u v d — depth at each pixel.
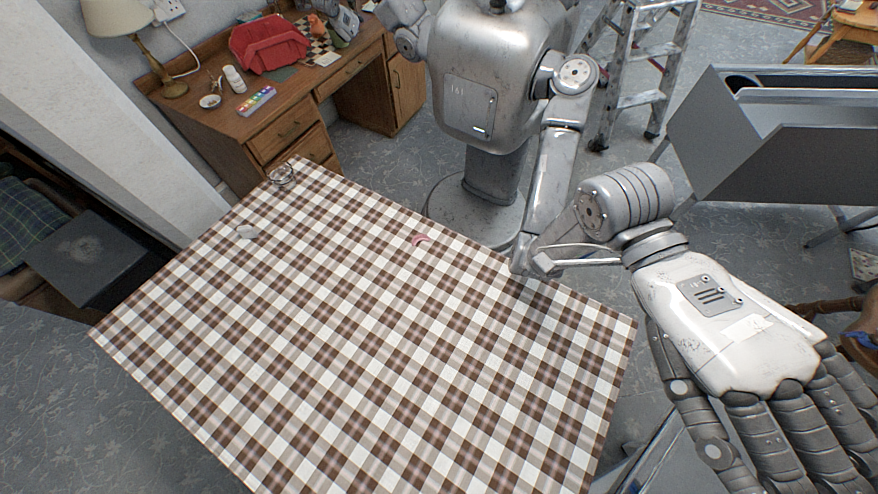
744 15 3.050
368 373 0.789
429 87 2.575
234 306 0.887
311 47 1.442
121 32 1.079
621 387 1.407
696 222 1.847
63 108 0.708
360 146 2.237
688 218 1.863
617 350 0.804
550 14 0.785
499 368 0.788
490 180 1.491
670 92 1.970
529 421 0.728
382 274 0.929
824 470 0.223
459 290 0.898
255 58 1.345
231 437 0.724
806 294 1.609
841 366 0.250
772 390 0.239
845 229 1.561
